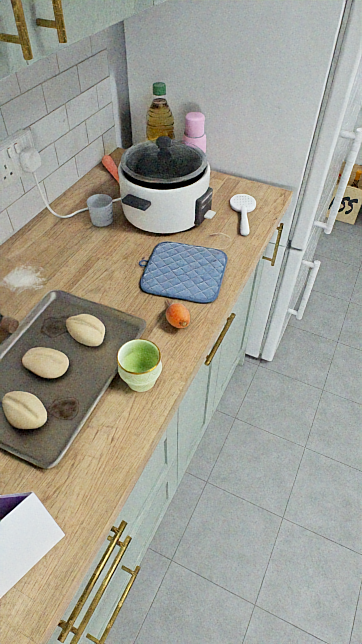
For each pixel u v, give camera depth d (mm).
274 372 1932
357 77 1079
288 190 1265
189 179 1011
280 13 990
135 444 740
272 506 1547
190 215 1078
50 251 1076
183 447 1276
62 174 1226
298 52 1030
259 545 1461
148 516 1149
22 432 751
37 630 563
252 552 1446
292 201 1319
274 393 1860
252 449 1691
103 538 663
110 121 1350
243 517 1521
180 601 1351
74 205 1209
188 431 1306
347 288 2290
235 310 1332
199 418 1412
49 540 608
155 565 1419
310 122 1133
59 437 746
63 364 813
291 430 1745
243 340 1702
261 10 1003
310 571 1407
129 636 1289
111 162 1309
